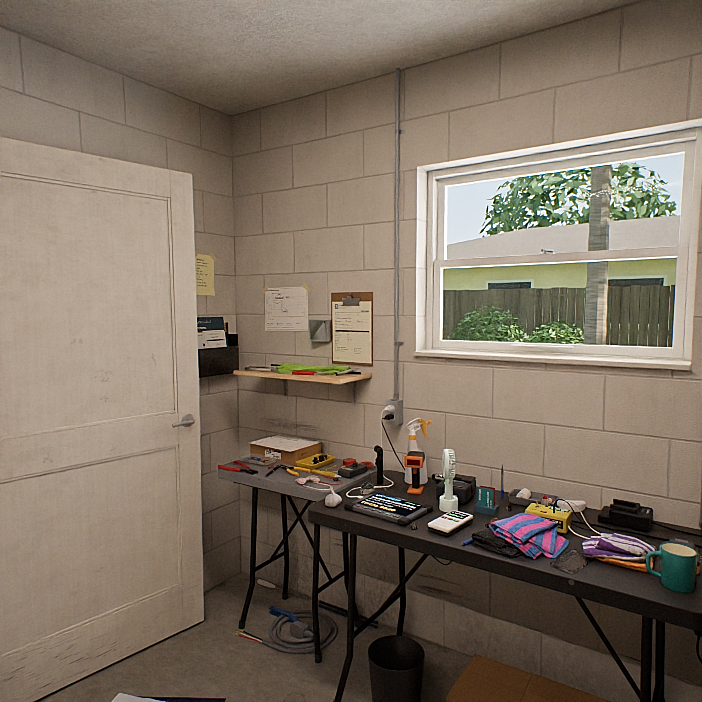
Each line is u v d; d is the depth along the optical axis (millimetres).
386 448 2526
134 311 2307
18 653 2075
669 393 1889
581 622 2108
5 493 2017
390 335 2470
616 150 2029
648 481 1945
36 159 2017
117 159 2393
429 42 2116
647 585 1474
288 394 2829
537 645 2208
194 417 2521
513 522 1705
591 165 2100
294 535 2876
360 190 2501
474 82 2179
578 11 1917
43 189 2047
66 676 2200
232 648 2433
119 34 2063
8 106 2043
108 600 2306
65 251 2109
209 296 2836
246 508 3058
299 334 2760
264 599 2825
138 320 2321
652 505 1944
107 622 2299
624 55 1894
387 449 2523
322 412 2716
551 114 2031
